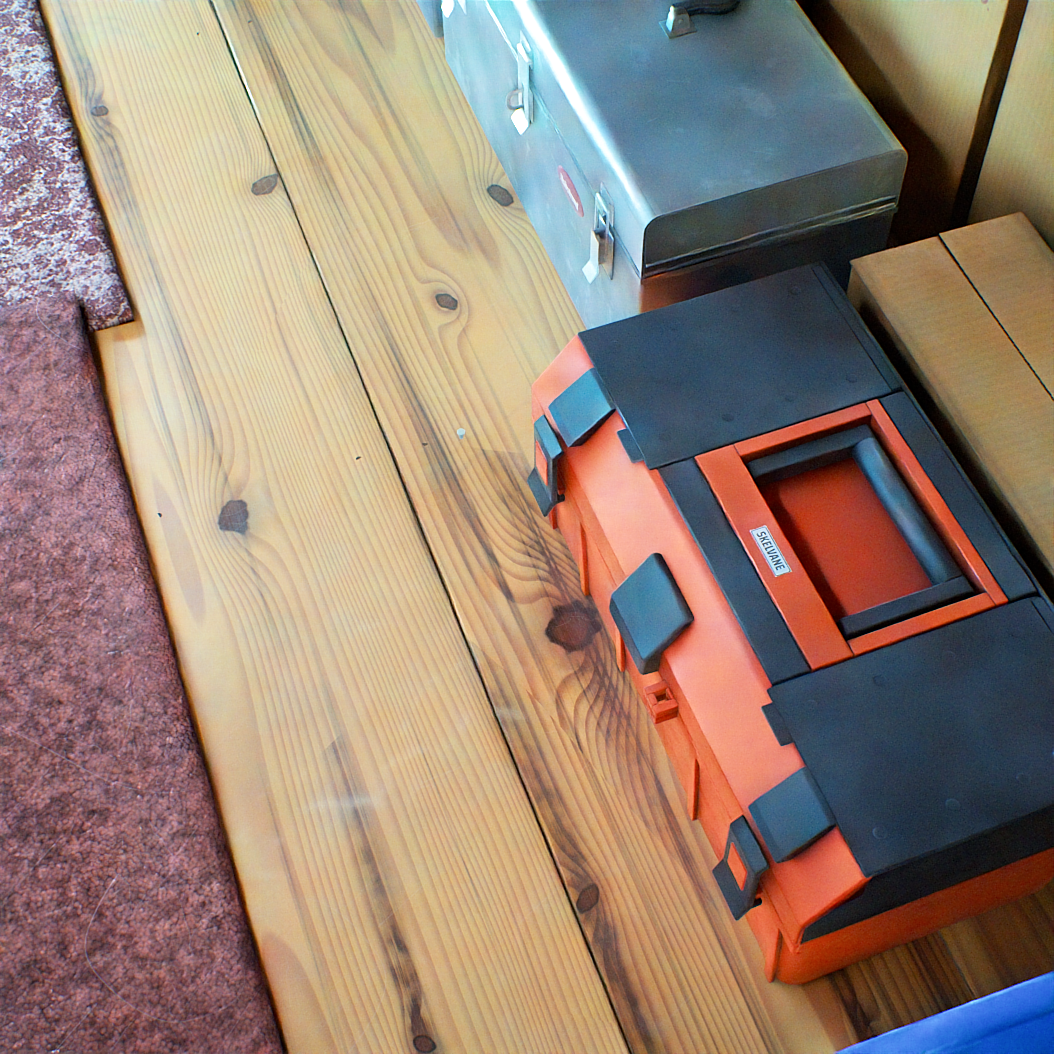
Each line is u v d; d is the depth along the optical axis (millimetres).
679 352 1202
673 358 1198
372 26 1738
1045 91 1247
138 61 1711
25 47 1717
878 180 1299
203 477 1399
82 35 1736
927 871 999
